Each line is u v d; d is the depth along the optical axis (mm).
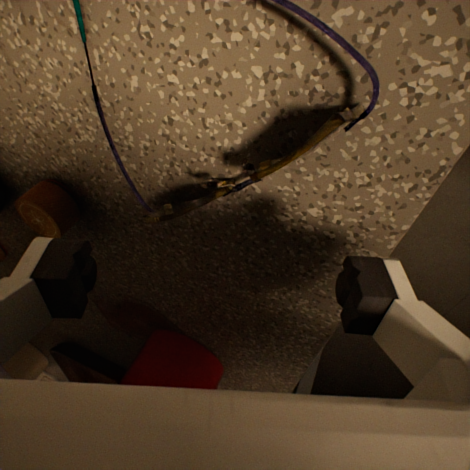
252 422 61
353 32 113
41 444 57
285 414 63
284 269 205
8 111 210
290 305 226
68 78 174
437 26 104
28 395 63
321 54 121
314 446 59
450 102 115
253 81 137
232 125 154
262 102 142
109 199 229
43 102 193
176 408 62
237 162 167
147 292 296
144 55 149
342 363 1985
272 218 182
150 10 135
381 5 106
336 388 2206
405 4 103
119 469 55
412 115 122
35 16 158
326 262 187
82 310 105
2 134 229
